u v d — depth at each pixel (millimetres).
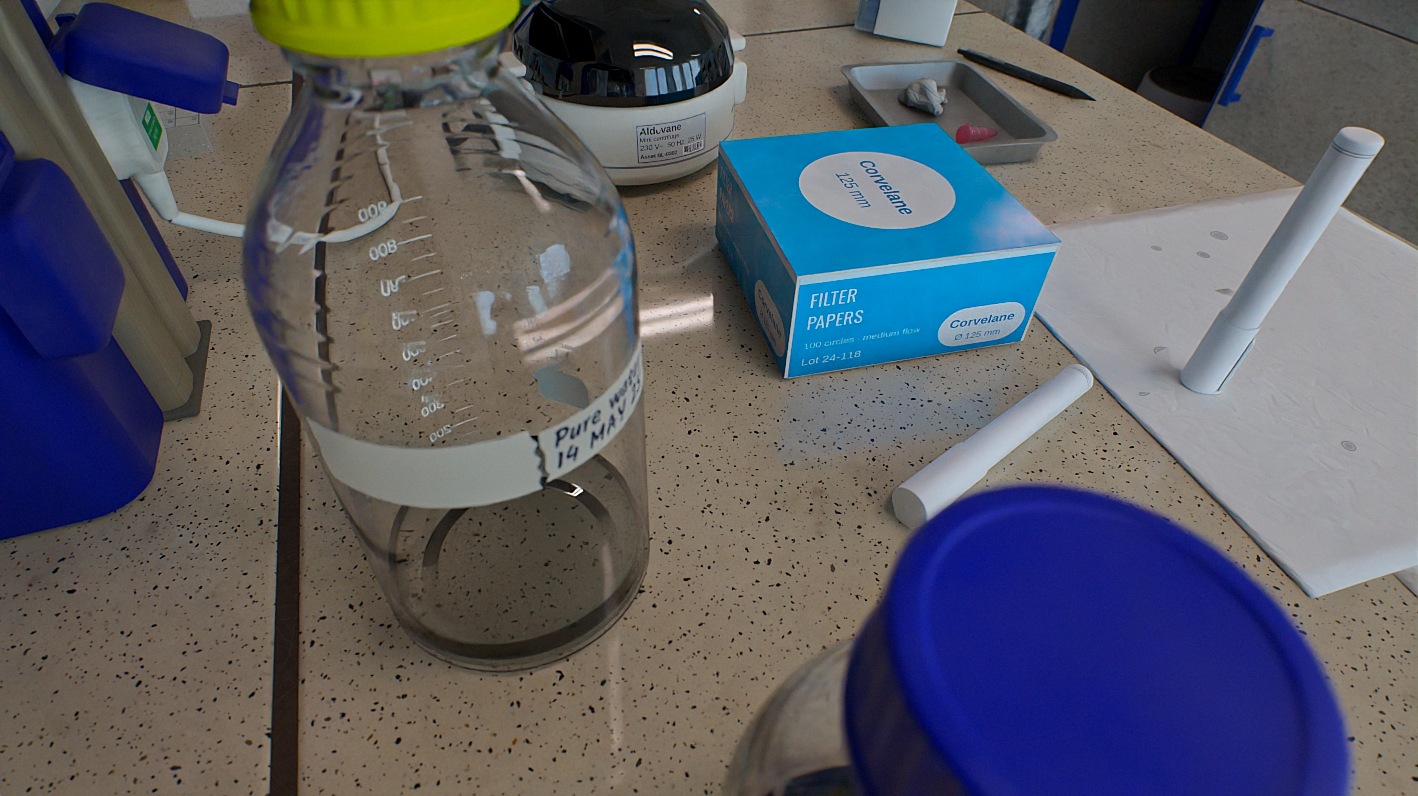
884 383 389
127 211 337
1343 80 1451
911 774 86
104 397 301
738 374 390
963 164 425
